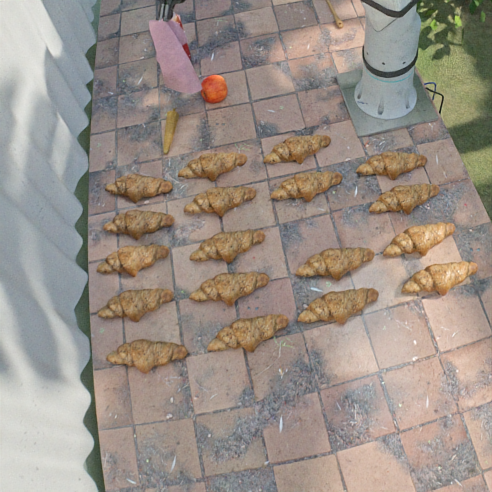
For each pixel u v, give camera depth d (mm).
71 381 814
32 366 689
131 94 1346
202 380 887
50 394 713
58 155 1074
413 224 1109
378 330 958
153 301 952
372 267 1045
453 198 1150
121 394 857
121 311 937
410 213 1127
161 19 1070
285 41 1476
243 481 768
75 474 704
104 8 1583
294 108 1318
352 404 865
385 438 823
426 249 1037
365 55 1195
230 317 971
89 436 789
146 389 868
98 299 981
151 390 867
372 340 945
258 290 1010
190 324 958
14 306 681
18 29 967
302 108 1318
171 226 1099
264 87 1363
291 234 1093
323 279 1028
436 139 1256
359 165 1208
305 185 1121
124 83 1372
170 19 1080
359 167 1175
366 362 917
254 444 813
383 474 780
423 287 988
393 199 1106
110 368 889
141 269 1030
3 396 590
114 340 927
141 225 1056
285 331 956
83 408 819
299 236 1090
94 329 938
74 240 1030
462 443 812
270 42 1473
